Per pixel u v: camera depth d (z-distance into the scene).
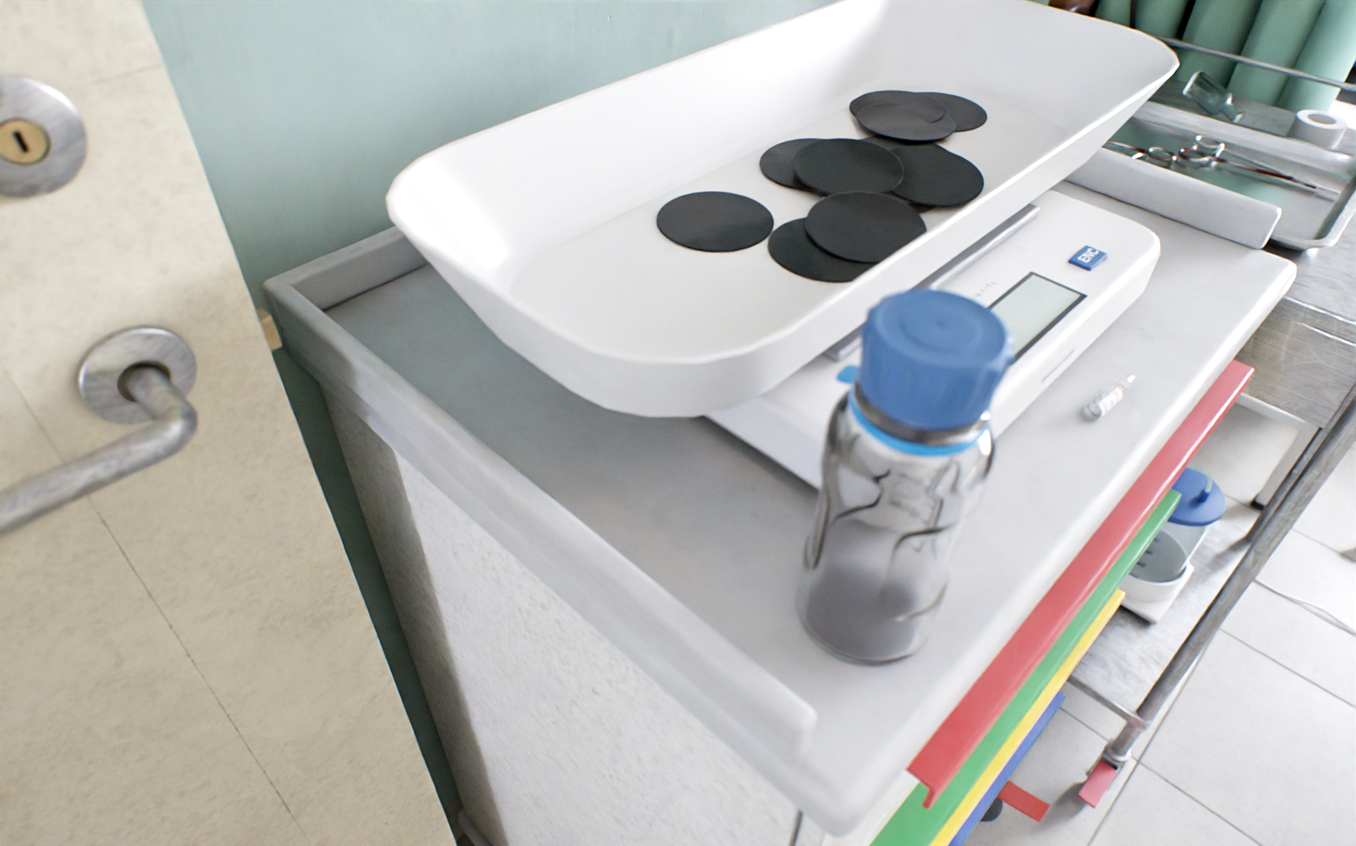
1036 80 0.717
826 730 0.386
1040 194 0.606
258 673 0.580
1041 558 0.460
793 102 0.682
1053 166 0.546
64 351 0.396
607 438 0.521
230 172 0.569
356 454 0.653
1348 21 1.085
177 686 0.535
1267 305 0.644
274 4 0.540
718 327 0.488
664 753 0.500
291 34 0.555
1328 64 1.121
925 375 0.301
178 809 0.586
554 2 0.688
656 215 0.578
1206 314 0.627
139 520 0.463
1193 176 0.969
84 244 0.381
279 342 0.488
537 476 0.497
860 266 0.534
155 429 0.384
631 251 0.545
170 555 0.487
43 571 0.438
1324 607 1.557
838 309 0.412
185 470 0.469
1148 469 0.595
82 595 0.460
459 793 1.063
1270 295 0.650
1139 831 1.260
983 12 0.735
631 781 0.567
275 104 0.569
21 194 0.352
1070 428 0.535
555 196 0.551
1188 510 1.192
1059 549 0.466
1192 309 0.631
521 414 0.535
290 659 0.596
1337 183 0.963
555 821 0.774
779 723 0.356
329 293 0.602
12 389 0.388
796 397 0.475
